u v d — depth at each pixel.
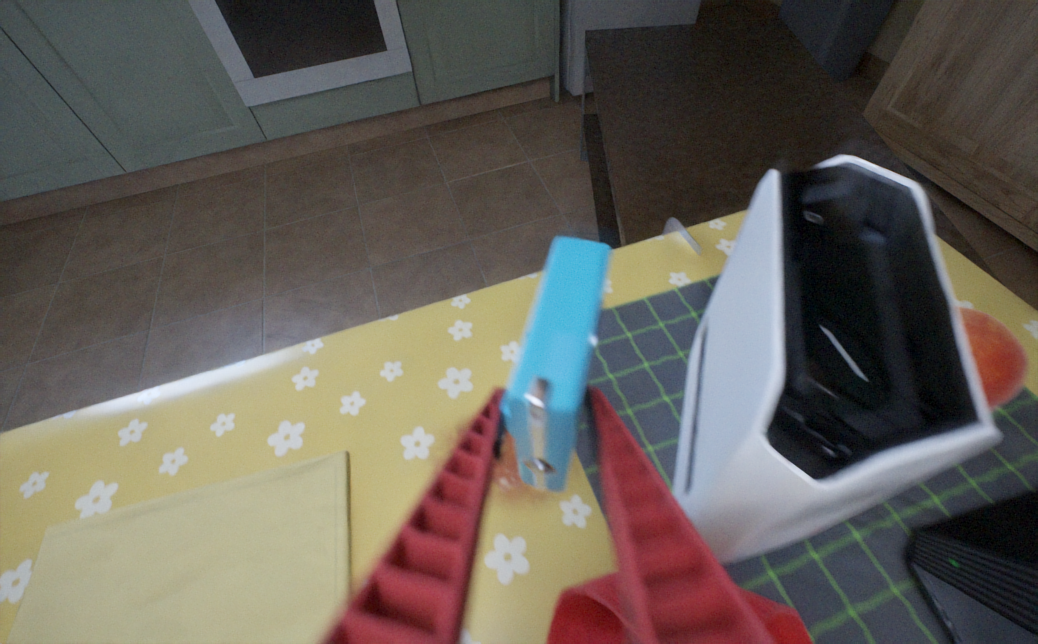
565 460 0.153
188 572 0.286
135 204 1.771
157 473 0.331
